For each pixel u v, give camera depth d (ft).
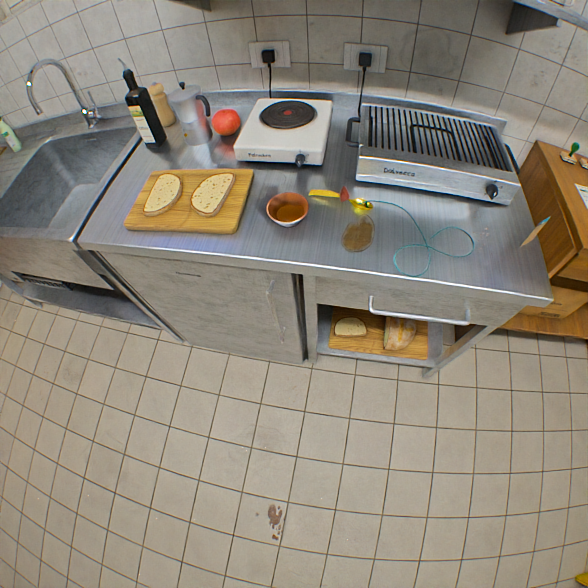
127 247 2.263
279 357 4.387
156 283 2.867
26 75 2.671
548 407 3.991
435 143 2.467
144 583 3.142
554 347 4.449
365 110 2.453
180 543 3.494
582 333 3.485
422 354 3.957
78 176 3.992
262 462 4.055
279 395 4.507
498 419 4.034
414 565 3.175
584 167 2.365
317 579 3.204
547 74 1.947
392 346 3.873
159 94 2.699
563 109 2.170
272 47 2.444
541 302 1.855
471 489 3.607
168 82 2.910
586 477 3.298
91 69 2.720
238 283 2.541
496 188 2.010
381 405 4.332
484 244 2.048
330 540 3.479
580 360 4.266
